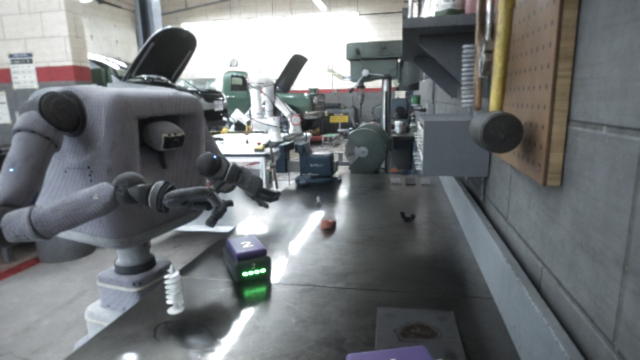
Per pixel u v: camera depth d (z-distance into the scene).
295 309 0.700
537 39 0.546
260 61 14.412
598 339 0.413
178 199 0.818
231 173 1.167
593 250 0.427
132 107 1.085
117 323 0.668
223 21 13.539
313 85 14.217
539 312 0.484
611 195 0.393
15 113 3.658
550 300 0.546
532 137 0.560
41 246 3.259
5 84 3.669
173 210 1.281
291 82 12.154
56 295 2.725
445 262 0.883
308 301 0.727
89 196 0.822
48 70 3.553
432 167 0.954
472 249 0.936
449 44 0.951
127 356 0.581
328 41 13.812
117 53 12.960
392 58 2.887
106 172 1.069
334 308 0.700
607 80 0.404
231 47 14.515
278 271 0.857
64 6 3.400
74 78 3.519
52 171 1.133
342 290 0.765
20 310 2.536
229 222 3.486
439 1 0.915
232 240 0.869
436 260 0.895
